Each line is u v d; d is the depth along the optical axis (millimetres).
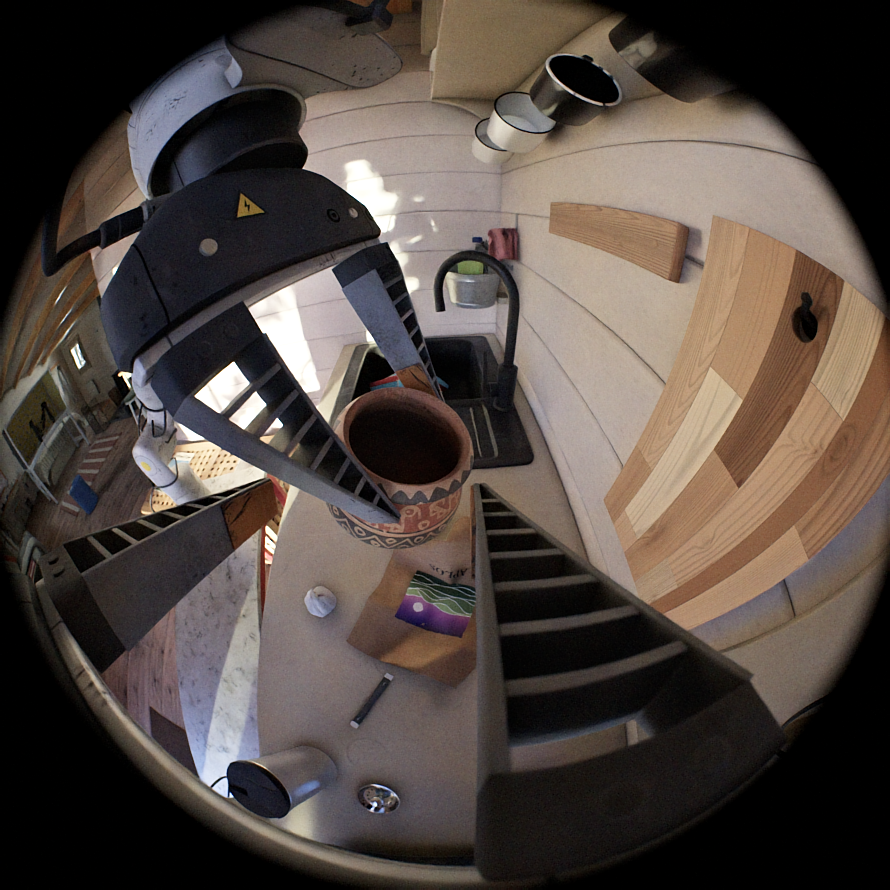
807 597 53
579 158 270
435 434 172
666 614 203
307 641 347
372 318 136
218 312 57
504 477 582
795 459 83
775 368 96
